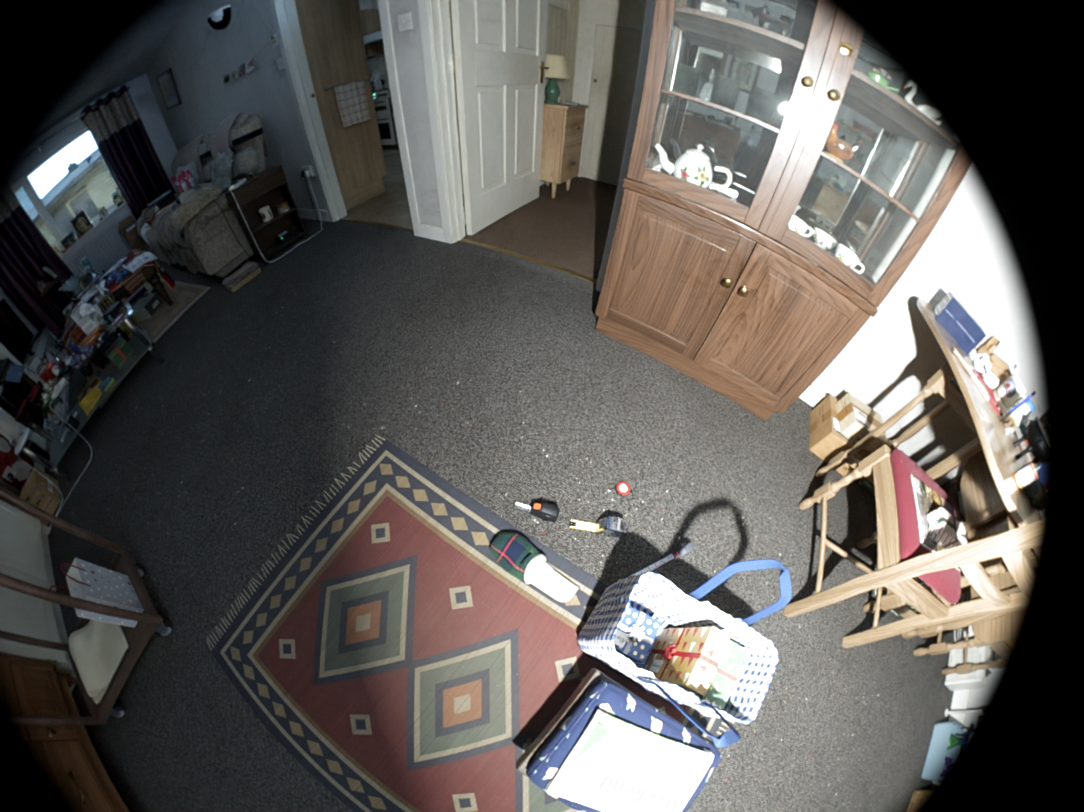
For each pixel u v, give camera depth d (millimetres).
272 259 1875
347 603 828
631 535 915
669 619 721
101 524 905
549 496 984
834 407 961
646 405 1145
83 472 1044
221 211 1438
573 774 427
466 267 1608
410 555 899
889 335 688
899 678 510
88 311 992
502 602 833
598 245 1745
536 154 1799
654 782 398
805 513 904
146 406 1245
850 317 593
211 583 834
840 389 994
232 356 1365
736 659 538
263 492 1001
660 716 490
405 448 1075
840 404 930
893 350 704
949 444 641
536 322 1368
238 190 1353
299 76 1108
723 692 506
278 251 1934
